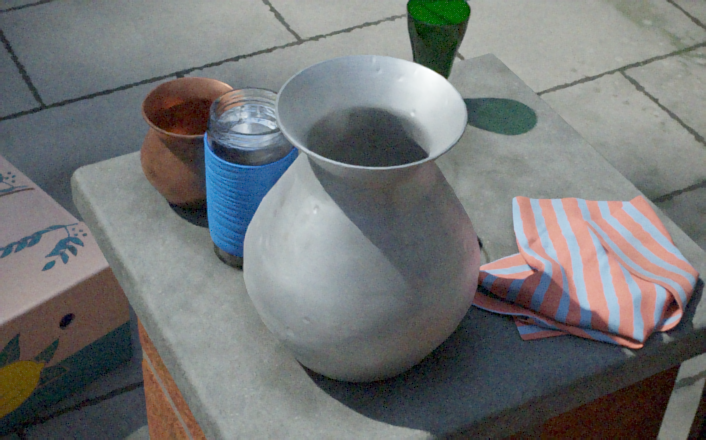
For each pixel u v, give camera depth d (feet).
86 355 6.574
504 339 3.504
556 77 9.109
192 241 3.750
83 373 6.636
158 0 9.652
